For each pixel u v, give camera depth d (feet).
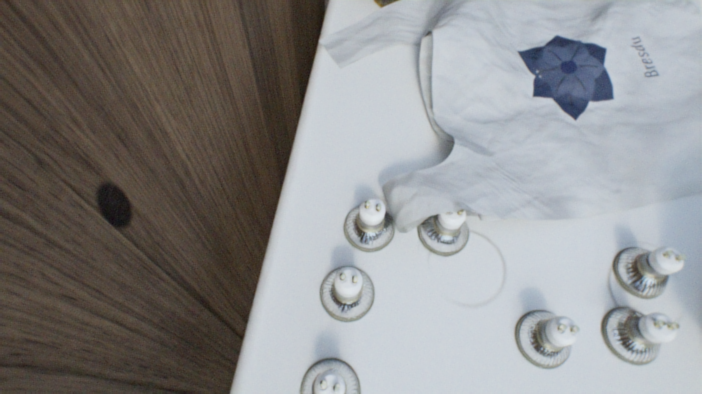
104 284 1.066
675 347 1.321
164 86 1.215
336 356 1.274
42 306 0.870
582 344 1.314
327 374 1.111
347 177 1.518
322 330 1.303
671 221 1.494
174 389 1.636
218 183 1.755
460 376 1.264
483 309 1.347
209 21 1.438
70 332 0.970
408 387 1.247
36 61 0.766
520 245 1.438
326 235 1.427
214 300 1.944
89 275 1.001
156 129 1.208
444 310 1.341
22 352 0.847
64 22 0.814
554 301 1.365
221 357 2.174
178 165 1.377
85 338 1.028
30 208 0.794
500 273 1.396
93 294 1.029
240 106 1.875
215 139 1.644
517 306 1.354
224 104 1.694
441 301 1.352
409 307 1.340
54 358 0.936
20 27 0.730
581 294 1.377
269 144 2.445
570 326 1.183
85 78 0.892
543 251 1.432
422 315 1.332
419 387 1.248
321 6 3.432
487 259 1.414
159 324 1.411
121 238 1.105
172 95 1.268
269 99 2.327
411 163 1.551
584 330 1.331
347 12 1.841
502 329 1.324
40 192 0.810
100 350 1.100
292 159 1.551
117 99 1.010
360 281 1.218
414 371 1.265
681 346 1.323
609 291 1.384
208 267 1.798
